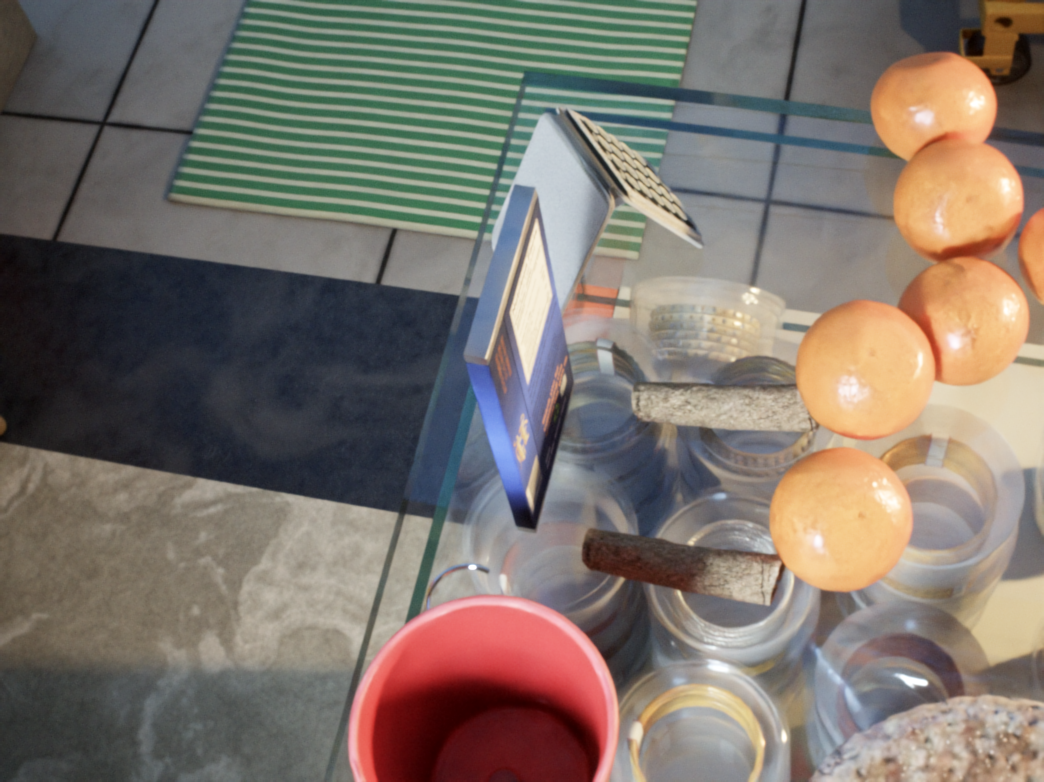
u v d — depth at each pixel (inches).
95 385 77.73
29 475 75.85
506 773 27.64
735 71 81.74
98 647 71.29
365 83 84.07
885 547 27.39
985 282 28.86
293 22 86.60
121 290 80.14
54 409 77.39
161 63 86.84
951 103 30.87
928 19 81.87
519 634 26.15
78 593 72.66
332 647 69.98
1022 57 77.24
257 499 73.77
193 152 83.20
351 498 73.21
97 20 89.01
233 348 77.71
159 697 69.84
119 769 68.51
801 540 27.45
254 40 86.27
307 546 72.37
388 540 72.02
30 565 73.62
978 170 29.98
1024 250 29.85
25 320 80.05
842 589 27.89
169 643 70.98
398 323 77.20
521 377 26.67
